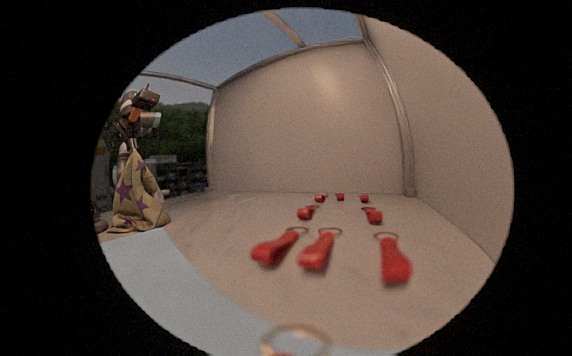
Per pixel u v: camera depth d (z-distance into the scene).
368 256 0.112
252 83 0.538
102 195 0.971
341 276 0.090
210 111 0.654
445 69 0.056
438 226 0.138
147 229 0.145
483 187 0.070
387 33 0.105
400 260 0.073
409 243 0.119
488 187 0.061
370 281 0.079
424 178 0.264
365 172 0.429
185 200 0.448
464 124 0.084
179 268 0.081
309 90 0.443
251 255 0.102
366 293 0.067
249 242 0.153
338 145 0.448
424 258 0.087
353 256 0.116
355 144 0.425
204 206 0.345
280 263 0.113
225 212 0.285
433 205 0.212
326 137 0.459
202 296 0.057
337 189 0.476
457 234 0.102
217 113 0.669
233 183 0.676
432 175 0.219
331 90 0.412
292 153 0.519
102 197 0.968
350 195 0.420
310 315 0.054
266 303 0.064
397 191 0.396
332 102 0.423
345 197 0.395
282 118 0.510
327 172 0.480
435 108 0.143
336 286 0.079
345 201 0.345
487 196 0.062
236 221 0.228
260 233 0.180
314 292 0.075
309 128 0.476
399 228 0.160
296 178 0.530
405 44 0.090
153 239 0.119
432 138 0.193
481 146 0.064
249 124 0.579
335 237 0.160
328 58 0.374
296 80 0.452
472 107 0.053
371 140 0.402
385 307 0.050
